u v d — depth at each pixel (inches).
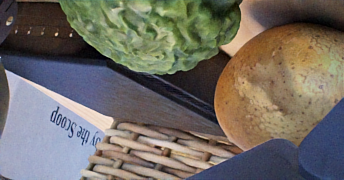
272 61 13.83
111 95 20.16
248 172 4.95
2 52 19.69
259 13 15.11
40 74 20.49
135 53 10.40
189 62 10.74
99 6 9.93
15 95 99.45
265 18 15.28
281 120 13.84
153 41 10.17
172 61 10.49
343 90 13.39
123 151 28.68
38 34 18.90
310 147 5.04
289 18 14.83
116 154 28.59
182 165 27.95
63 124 112.57
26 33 19.24
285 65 13.67
